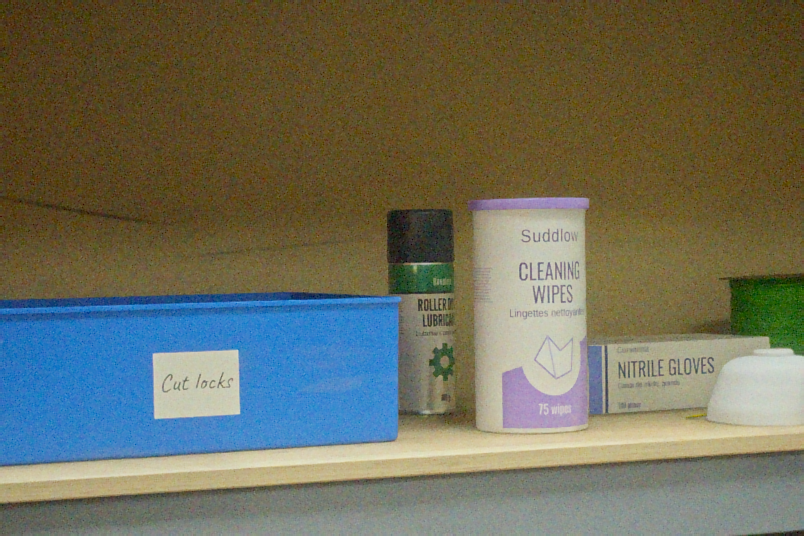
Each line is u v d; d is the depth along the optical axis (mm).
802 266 2228
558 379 1608
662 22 2156
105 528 1379
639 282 2147
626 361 1785
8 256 1881
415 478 1470
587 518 1526
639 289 2147
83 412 1456
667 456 1544
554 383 1607
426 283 1798
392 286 1814
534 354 1604
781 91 2215
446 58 2056
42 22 1892
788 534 2219
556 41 2106
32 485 1351
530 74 2094
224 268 1964
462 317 2065
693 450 1553
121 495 1377
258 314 1512
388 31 2031
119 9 1921
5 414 1431
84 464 1440
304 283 1997
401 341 1806
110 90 1918
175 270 1945
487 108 2075
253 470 1413
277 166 1985
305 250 1997
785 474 1596
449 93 2058
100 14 1914
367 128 2022
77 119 1906
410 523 1469
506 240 1608
